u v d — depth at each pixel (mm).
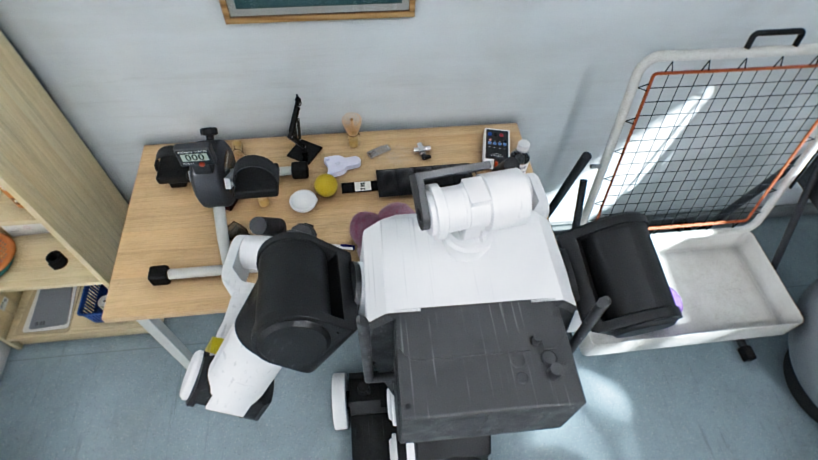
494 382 525
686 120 1812
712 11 1435
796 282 2256
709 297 1884
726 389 1968
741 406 1932
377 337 598
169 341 1497
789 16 1482
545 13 1379
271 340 546
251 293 627
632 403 1924
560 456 1808
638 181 2095
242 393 685
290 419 1848
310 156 1578
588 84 1614
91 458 1749
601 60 1538
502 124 1695
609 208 2243
